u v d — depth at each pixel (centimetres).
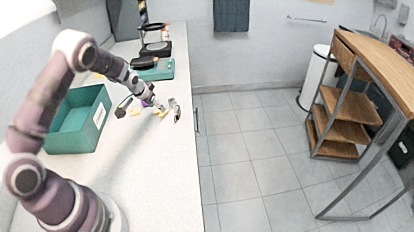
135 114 64.8
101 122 58.9
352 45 92.4
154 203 40.6
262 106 204.0
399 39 112.0
